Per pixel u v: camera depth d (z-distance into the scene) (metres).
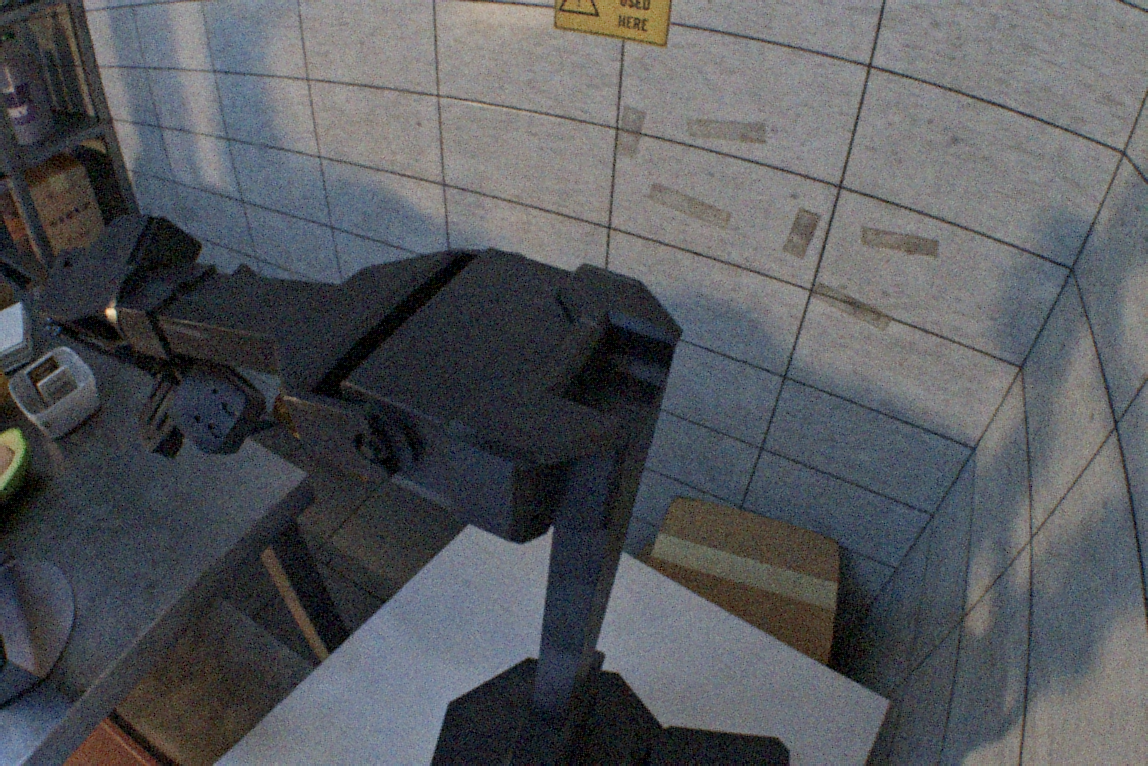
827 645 0.863
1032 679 0.413
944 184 0.655
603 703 0.471
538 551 0.672
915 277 0.738
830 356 0.866
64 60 1.363
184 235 0.311
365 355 0.217
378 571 1.504
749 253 0.837
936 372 0.795
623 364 0.221
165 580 0.484
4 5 1.062
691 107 0.754
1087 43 0.486
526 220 0.984
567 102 0.830
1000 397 0.764
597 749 0.443
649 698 0.555
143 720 0.930
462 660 0.575
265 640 1.079
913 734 0.612
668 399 1.061
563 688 0.316
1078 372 0.535
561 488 0.204
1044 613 0.440
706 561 0.969
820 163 0.718
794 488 1.039
